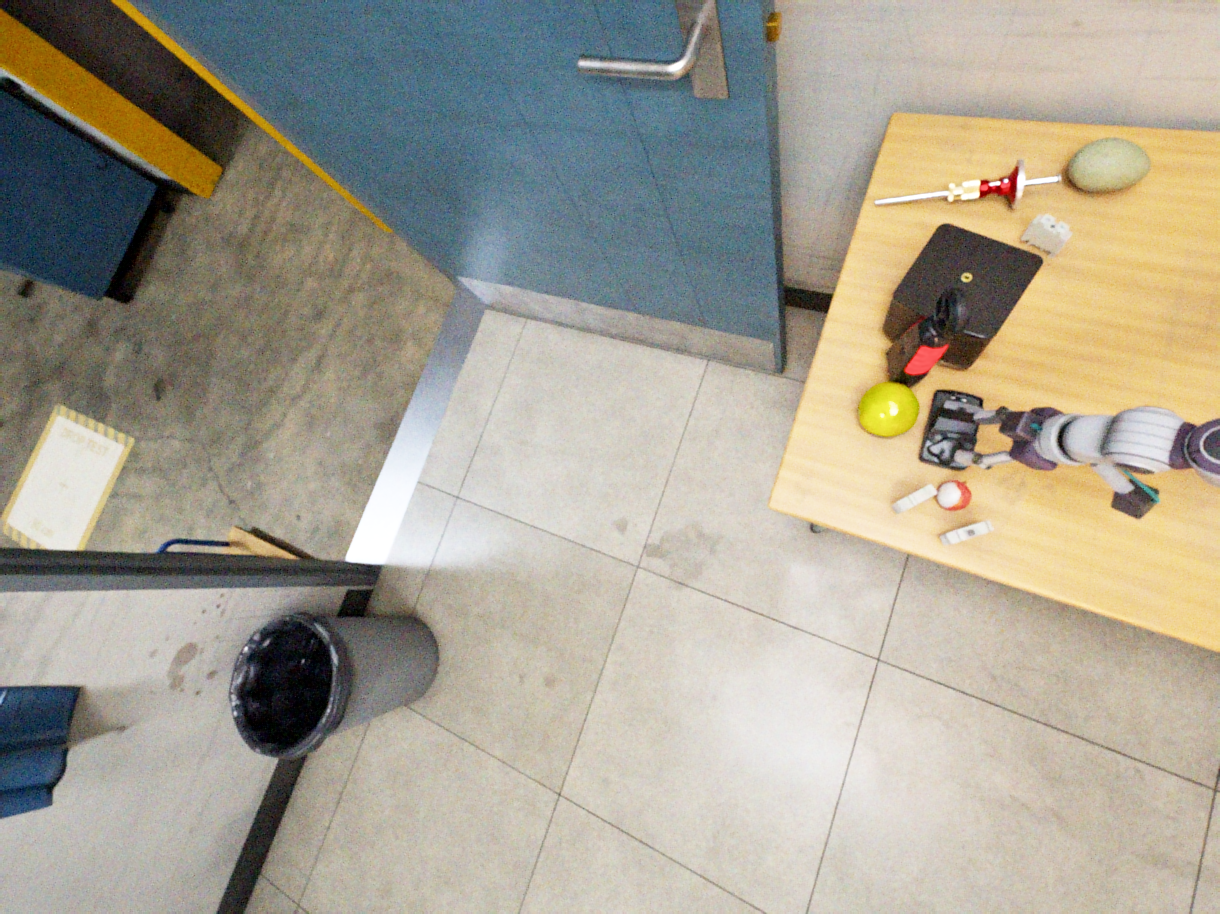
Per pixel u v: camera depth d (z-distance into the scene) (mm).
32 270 2093
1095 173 664
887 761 1229
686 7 551
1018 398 674
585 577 1528
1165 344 642
